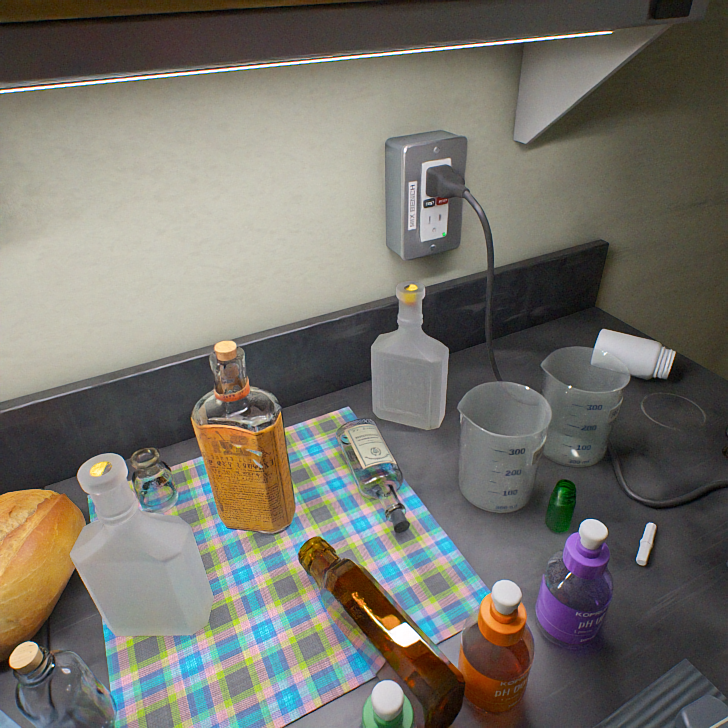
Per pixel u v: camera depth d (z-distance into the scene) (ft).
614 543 1.616
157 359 1.891
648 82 2.272
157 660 1.375
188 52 0.861
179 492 1.824
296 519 1.718
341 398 2.210
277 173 1.771
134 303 1.774
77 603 1.515
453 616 1.444
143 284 1.757
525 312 2.538
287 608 1.477
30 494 1.541
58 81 0.810
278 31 0.903
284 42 0.915
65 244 1.598
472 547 1.621
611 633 1.400
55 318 1.688
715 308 3.415
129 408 1.877
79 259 1.635
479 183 2.145
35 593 1.369
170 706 1.287
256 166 1.731
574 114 2.184
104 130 1.500
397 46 1.002
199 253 1.788
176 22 0.835
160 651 1.393
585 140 2.276
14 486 1.831
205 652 1.387
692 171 2.674
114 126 1.506
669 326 3.281
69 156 1.494
